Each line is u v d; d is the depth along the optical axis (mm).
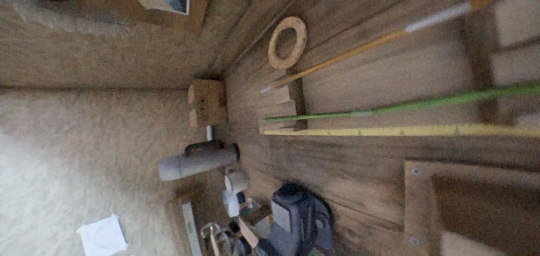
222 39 406
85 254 453
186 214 611
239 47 434
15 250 376
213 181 884
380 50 152
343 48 189
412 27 100
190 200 665
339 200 226
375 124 166
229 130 649
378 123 163
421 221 125
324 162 246
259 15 305
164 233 667
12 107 387
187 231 602
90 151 516
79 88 503
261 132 393
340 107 202
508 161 86
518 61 65
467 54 93
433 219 92
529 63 63
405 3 130
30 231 388
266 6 280
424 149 133
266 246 247
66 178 449
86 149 507
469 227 59
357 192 200
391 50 143
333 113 181
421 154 136
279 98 248
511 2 60
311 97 244
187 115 824
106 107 572
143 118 675
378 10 155
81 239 452
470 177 95
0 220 366
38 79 371
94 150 527
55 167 432
